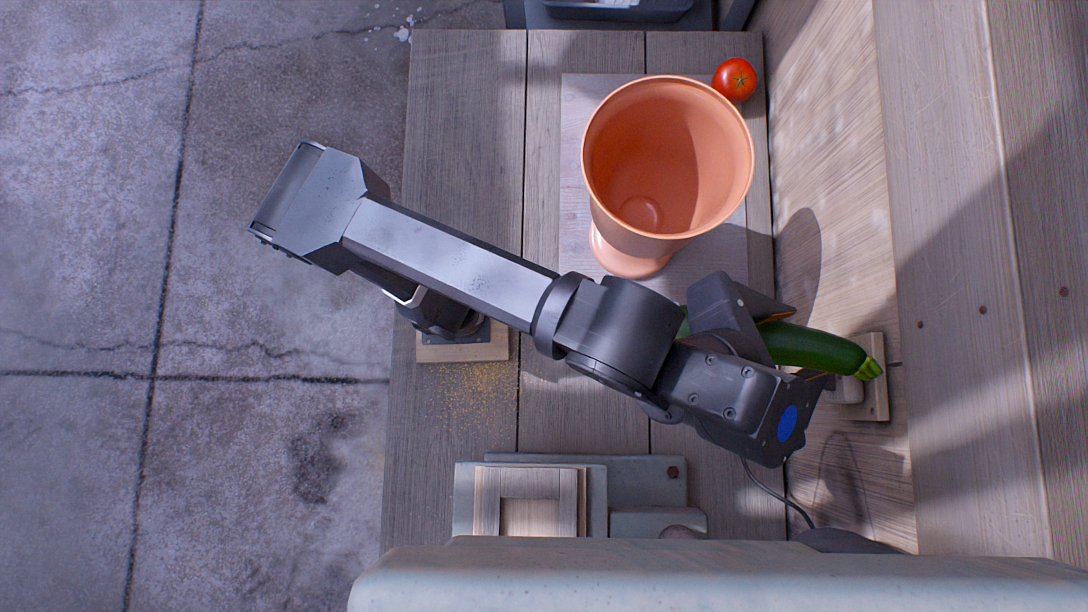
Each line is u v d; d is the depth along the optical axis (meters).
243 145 1.770
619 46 0.960
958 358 0.455
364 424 1.627
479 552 0.327
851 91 0.672
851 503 0.661
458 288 0.394
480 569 0.296
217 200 1.741
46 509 1.596
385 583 0.288
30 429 1.633
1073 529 0.351
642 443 0.853
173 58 1.822
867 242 0.633
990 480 0.419
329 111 1.786
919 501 0.501
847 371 0.549
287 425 1.629
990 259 0.422
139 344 1.671
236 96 1.798
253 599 1.552
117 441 1.626
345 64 1.812
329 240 0.424
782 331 0.558
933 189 0.488
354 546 1.573
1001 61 0.415
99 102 1.799
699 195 0.753
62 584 1.563
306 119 1.783
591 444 0.853
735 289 0.492
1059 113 0.366
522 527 0.661
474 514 0.664
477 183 0.922
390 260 0.412
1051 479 0.368
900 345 0.570
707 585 0.287
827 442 0.722
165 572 1.566
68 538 1.583
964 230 0.450
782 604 0.281
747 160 0.614
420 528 0.836
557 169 0.925
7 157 1.772
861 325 0.644
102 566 1.570
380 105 1.788
